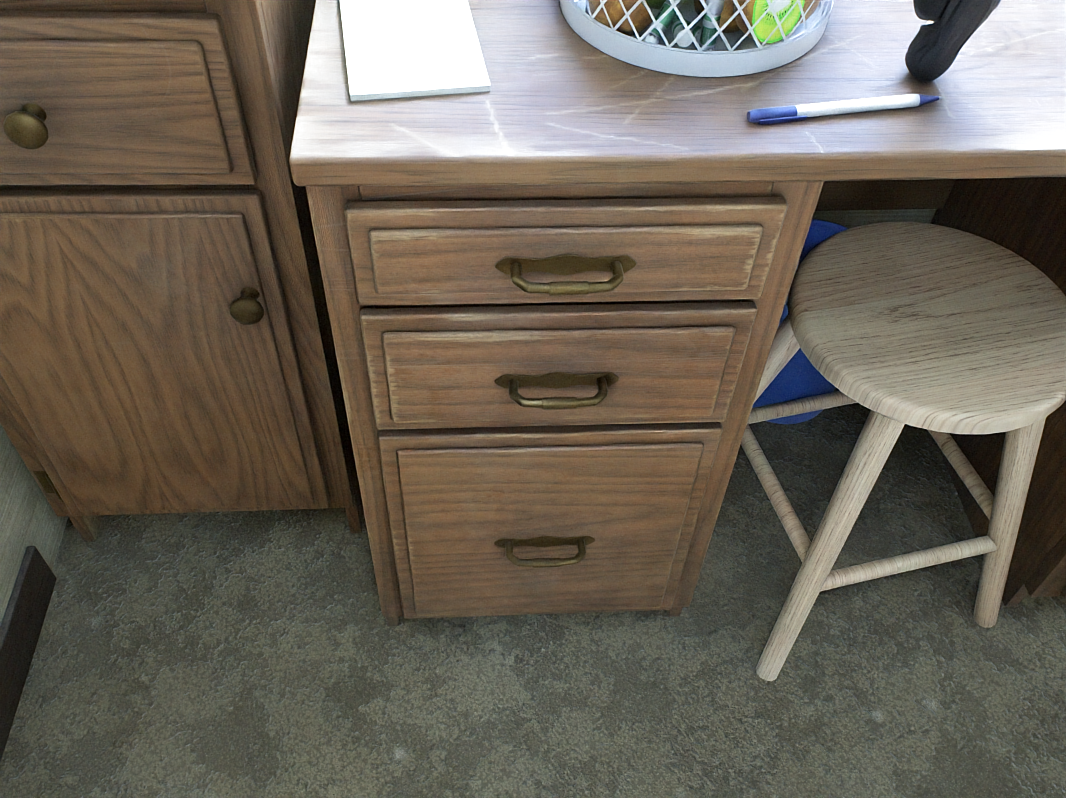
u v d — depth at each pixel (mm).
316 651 1226
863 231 1085
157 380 1026
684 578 1159
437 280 749
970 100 730
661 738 1167
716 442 934
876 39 784
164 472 1147
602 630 1255
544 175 682
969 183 1361
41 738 1148
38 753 1137
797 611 1136
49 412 1055
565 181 687
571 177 685
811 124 705
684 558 1096
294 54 902
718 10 717
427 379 835
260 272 927
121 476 1148
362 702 1185
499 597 1129
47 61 749
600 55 758
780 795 1128
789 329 1103
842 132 700
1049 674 1236
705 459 954
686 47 768
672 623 1265
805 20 772
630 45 739
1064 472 1158
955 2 672
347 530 1342
